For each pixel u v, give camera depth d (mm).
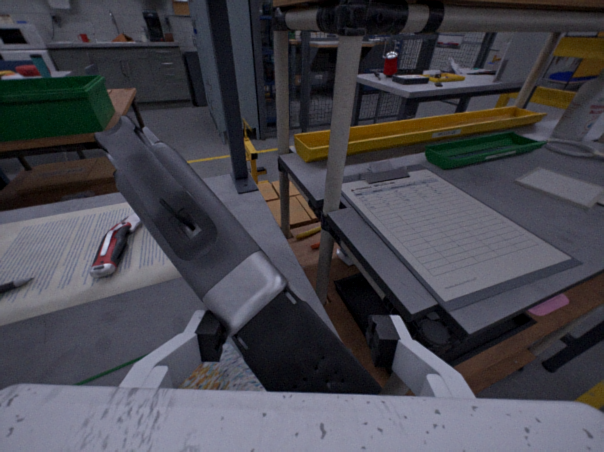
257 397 78
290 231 817
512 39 1446
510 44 1461
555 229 392
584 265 334
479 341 532
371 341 124
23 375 252
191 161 2614
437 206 433
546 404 77
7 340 280
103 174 1276
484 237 371
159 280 346
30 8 3369
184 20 4001
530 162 585
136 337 284
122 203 492
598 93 622
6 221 446
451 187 484
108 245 367
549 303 609
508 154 585
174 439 66
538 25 369
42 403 74
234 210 478
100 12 3622
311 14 339
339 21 283
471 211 422
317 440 67
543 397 974
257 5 2340
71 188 1221
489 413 74
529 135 729
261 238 416
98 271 336
